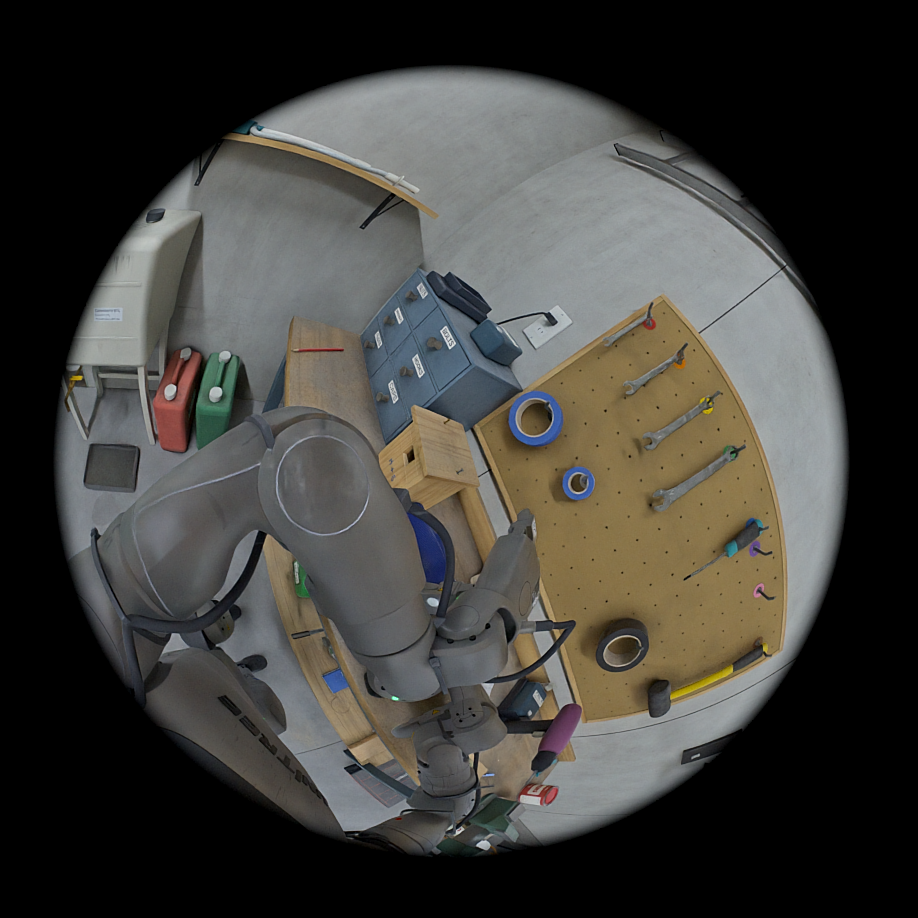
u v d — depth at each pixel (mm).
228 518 85
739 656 172
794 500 168
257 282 678
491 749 343
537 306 611
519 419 572
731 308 259
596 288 500
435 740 158
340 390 613
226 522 84
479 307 620
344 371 653
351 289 938
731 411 295
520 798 222
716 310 294
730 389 292
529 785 270
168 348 610
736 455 272
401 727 209
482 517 681
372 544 118
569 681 483
